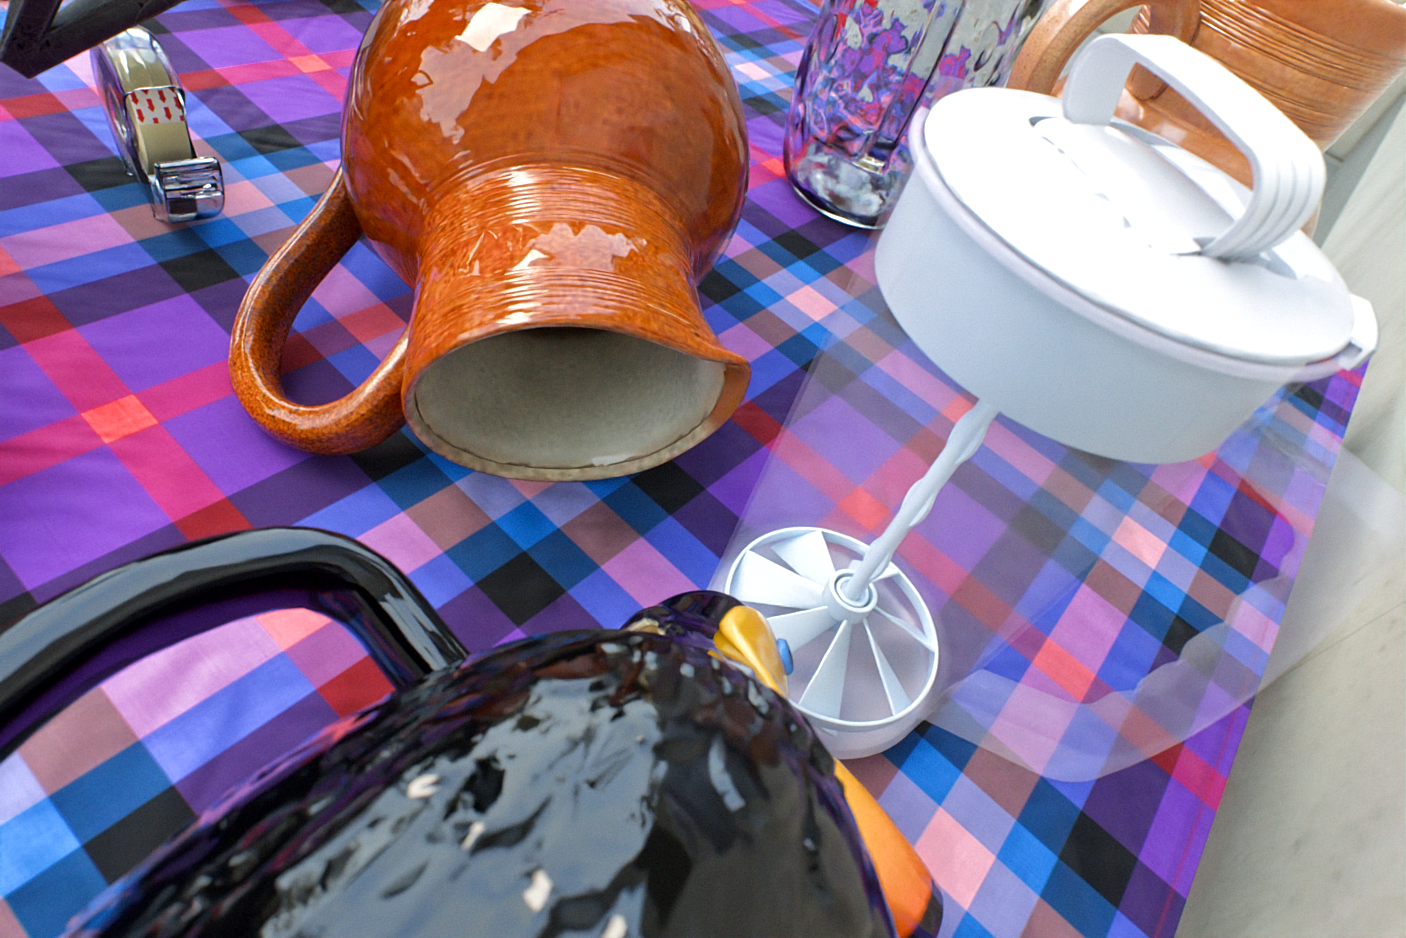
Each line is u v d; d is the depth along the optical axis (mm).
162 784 253
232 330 350
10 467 307
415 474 353
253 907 109
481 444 352
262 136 480
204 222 420
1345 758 377
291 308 367
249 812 130
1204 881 403
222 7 562
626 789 128
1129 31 398
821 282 535
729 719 151
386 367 324
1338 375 643
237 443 340
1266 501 506
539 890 111
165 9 283
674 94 308
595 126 297
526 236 283
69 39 277
